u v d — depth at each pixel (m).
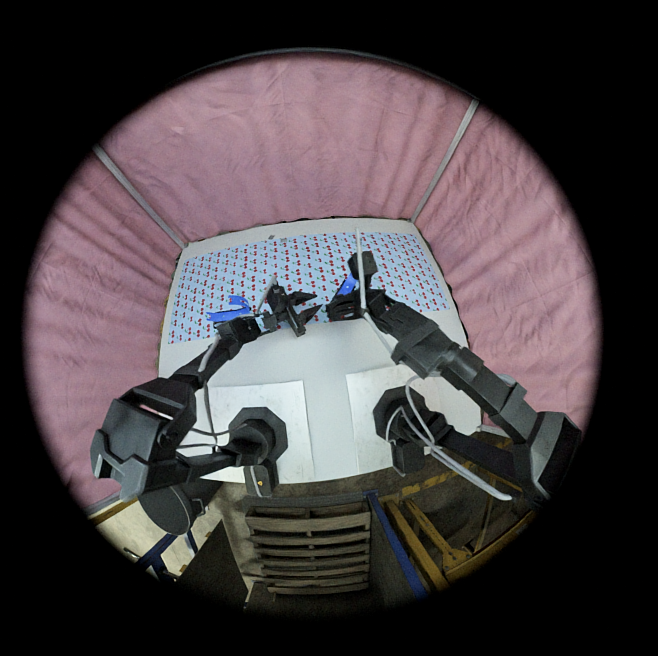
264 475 0.357
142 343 0.451
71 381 0.171
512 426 0.086
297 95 0.195
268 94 0.181
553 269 0.159
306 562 0.622
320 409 0.467
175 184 0.372
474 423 0.428
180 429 0.110
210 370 0.200
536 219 0.164
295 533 0.818
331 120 0.281
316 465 0.418
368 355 0.512
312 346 0.522
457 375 0.141
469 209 0.371
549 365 0.198
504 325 0.354
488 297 0.399
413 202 0.605
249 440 0.362
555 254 0.143
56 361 0.137
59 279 0.140
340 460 0.422
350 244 0.643
